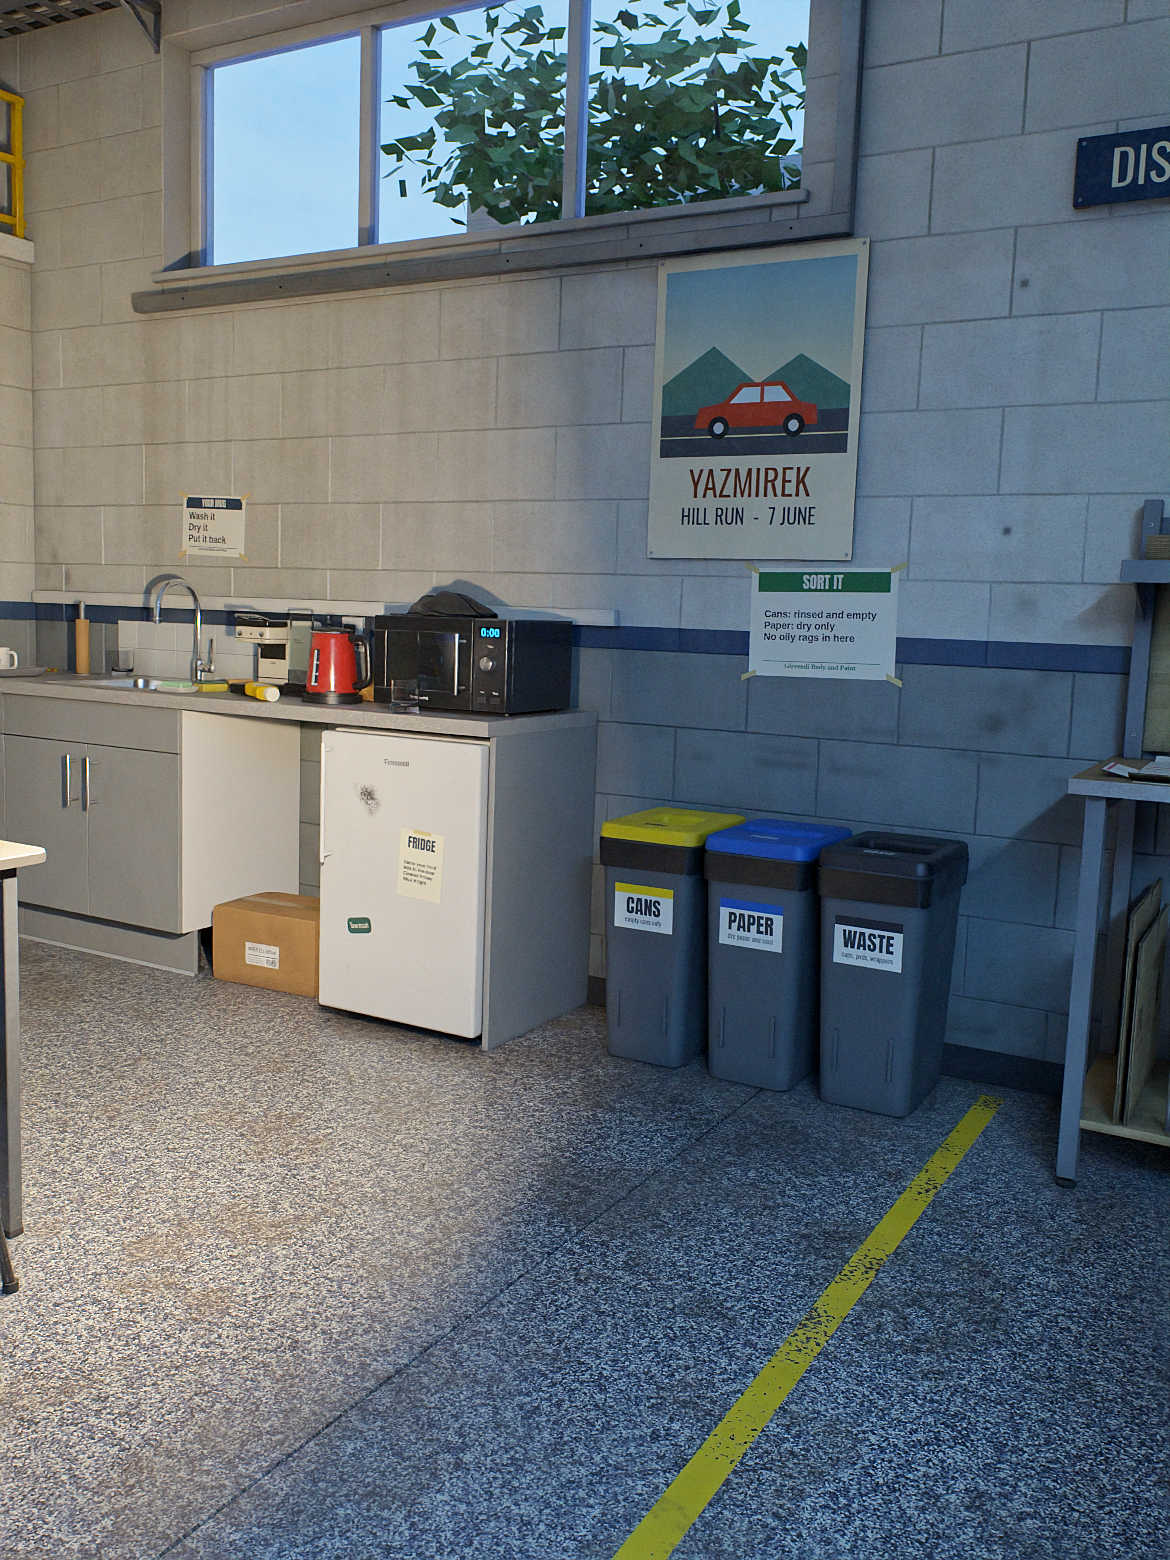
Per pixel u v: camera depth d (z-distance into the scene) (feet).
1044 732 11.178
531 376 13.323
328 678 12.975
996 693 11.345
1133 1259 8.496
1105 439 10.748
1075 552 10.935
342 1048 11.984
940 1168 9.804
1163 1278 8.260
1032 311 10.936
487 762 11.750
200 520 15.693
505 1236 8.511
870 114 11.447
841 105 11.406
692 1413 6.696
